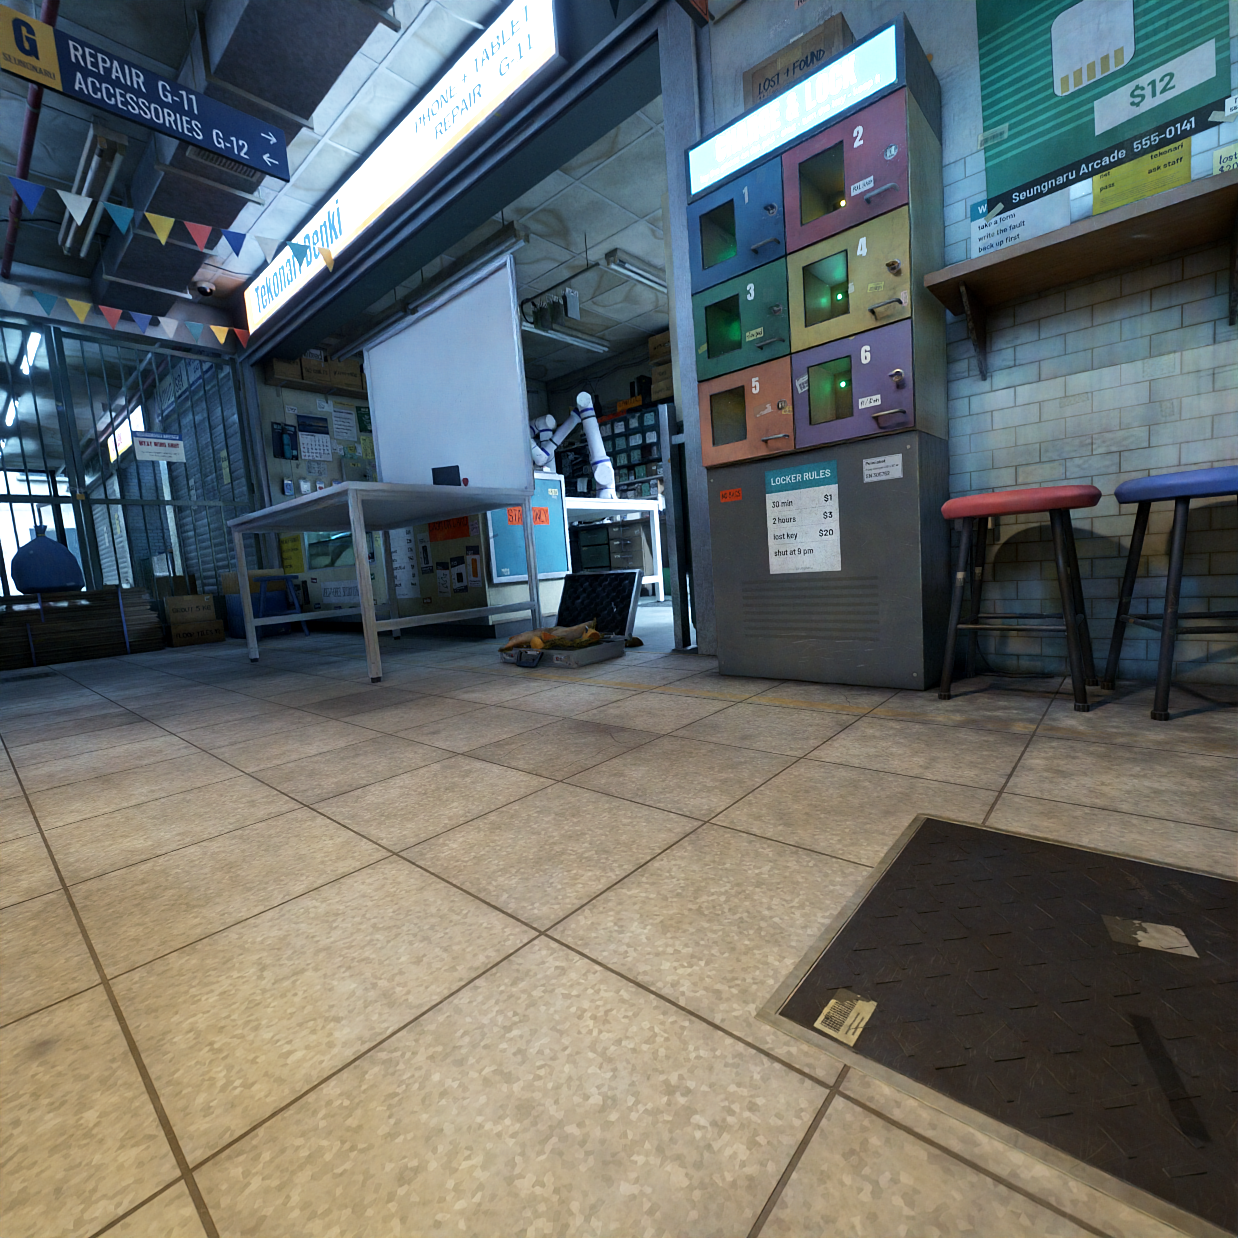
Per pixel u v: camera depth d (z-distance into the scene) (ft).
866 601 4.926
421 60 8.557
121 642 12.968
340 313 13.612
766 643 5.580
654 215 12.874
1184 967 1.609
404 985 1.781
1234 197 3.487
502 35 7.800
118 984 1.888
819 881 2.163
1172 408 4.254
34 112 8.458
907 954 1.742
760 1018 1.547
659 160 11.105
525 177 9.372
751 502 5.500
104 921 2.265
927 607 4.760
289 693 6.789
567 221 12.847
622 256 14.218
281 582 15.110
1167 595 3.608
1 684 9.587
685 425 7.036
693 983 1.697
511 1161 1.227
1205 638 4.290
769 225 4.999
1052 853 2.222
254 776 3.879
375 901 2.259
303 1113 1.376
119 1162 1.291
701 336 5.552
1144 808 2.523
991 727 3.722
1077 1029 1.434
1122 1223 1.036
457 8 7.811
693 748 3.761
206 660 10.747
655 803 2.962
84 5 7.395
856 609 4.988
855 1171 1.156
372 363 11.361
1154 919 1.811
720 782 3.169
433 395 10.199
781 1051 1.444
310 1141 1.305
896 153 4.320
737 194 5.149
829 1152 1.196
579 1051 1.491
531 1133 1.284
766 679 5.596
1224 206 3.580
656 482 19.859
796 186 4.814
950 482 5.231
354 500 6.833
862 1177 1.144
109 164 9.327
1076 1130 1.197
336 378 17.150
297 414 16.950
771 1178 1.155
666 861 2.389
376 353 11.248
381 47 8.298
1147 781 2.781
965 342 5.027
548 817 2.894
